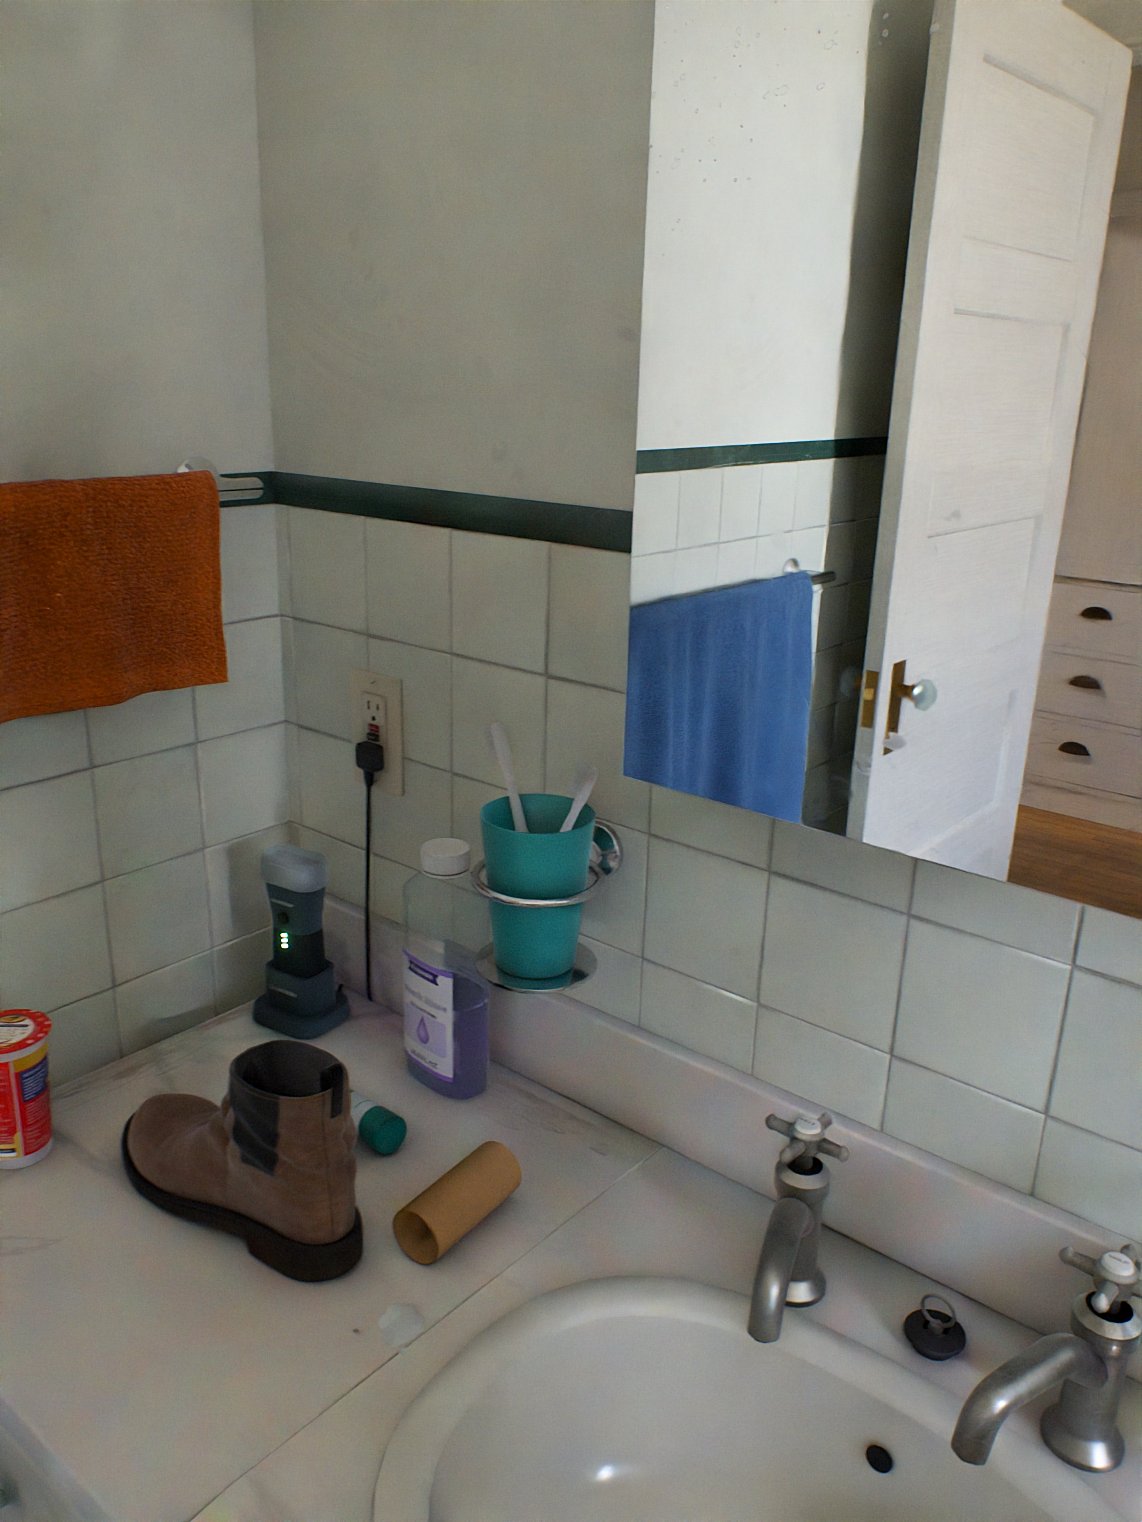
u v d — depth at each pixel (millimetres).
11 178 926
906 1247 868
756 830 893
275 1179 830
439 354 997
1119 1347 688
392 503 1063
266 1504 679
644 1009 1007
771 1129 833
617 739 960
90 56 951
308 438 1126
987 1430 649
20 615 924
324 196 1041
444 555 1037
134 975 1167
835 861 856
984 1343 806
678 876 951
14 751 1024
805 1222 787
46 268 961
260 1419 734
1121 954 740
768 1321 730
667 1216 920
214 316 1084
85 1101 1044
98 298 999
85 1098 1048
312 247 1065
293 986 1146
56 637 946
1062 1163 796
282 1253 841
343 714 1175
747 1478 824
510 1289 843
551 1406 814
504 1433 782
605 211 863
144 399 1050
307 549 1154
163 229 1029
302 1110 802
